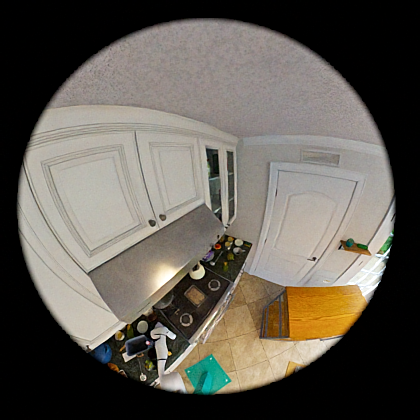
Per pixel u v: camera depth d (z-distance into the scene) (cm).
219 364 47.2
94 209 24.5
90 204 23.2
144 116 29.5
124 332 41.9
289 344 48.5
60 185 14.4
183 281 103.7
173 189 52.1
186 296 80.0
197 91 23.3
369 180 29.8
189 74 15.3
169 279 38.3
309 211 82.3
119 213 32.3
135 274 32.4
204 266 122.1
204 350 66.3
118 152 28.2
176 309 70.1
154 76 13.5
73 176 17.2
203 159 66.7
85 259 21.6
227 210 113.9
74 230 19.1
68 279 15.1
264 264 147.2
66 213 17.0
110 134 23.3
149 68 10.6
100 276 24.1
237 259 125.8
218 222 73.0
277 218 110.2
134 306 24.7
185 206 61.2
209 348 68.7
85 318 15.2
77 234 19.9
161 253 43.3
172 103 28.3
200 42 6.4
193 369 41.8
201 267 106.9
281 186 94.8
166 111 33.3
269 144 85.6
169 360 29.1
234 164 109.7
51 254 11.5
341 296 34.7
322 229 76.0
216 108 36.2
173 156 47.6
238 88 21.7
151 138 36.3
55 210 13.5
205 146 65.6
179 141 48.0
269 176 97.6
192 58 10.3
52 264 11.4
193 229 59.8
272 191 102.0
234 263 120.6
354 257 49.0
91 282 22.1
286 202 97.6
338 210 59.5
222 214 106.1
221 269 115.0
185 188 58.7
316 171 64.8
